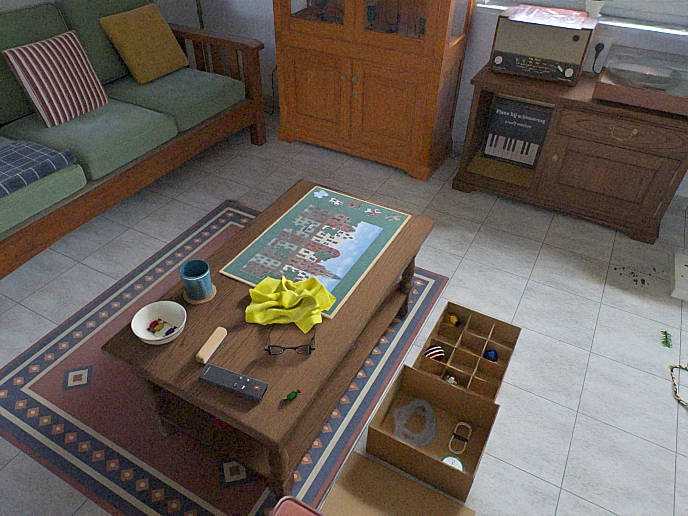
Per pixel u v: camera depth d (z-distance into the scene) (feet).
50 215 6.743
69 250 7.729
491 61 8.066
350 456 5.088
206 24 11.643
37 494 4.868
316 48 9.051
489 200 8.975
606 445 5.350
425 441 5.264
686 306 6.981
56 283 7.157
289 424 3.777
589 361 6.215
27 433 5.332
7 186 6.170
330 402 5.126
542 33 7.491
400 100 8.823
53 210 6.844
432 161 9.444
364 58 8.706
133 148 7.628
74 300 6.901
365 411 5.596
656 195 7.635
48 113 7.617
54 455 5.148
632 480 5.059
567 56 7.502
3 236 6.377
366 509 4.687
